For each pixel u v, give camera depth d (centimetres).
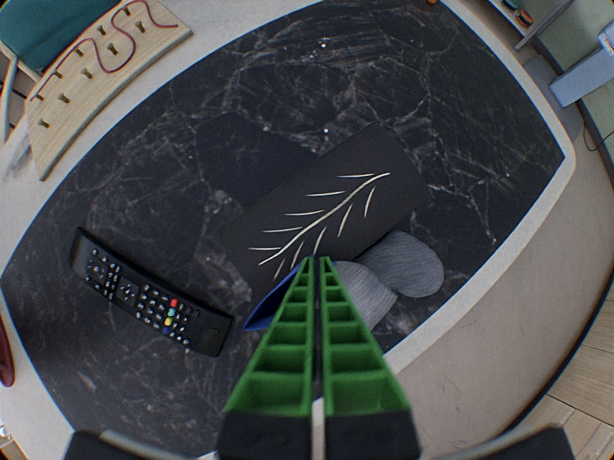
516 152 28.3
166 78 27.5
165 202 26.2
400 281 25.8
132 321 24.9
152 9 27.2
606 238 114.4
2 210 24.9
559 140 29.2
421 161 27.5
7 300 23.6
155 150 26.6
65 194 25.7
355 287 23.4
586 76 79.8
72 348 24.0
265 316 16.4
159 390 24.3
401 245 25.7
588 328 103.8
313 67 28.0
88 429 22.8
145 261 25.6
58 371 23.4
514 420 101.1
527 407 101.5
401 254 25.8
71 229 25.4
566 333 107.3
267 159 26.9
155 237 25.8
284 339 8.3
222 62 27.7
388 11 29.4
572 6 65.9
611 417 39.3
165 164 26.5
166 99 27.1
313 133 27.3
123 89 27.2
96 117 26.8
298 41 28.3
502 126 28.5
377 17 29.2
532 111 29.2
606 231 114.8
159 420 23.9
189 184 26.4
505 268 27.1
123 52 26.4
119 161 26.3
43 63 54.1
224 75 27.6
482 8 124.8
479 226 27.2
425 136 27.8
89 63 26.2
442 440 100.3
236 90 27.4
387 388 5.9
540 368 105.0
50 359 23.5
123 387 24.1
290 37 28.3
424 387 102.8
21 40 36.9
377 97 28.0
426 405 102.0
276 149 27.0
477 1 125.4
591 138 120.7
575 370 86.4
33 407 22.0
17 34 33.2
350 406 6.4
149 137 26.7
